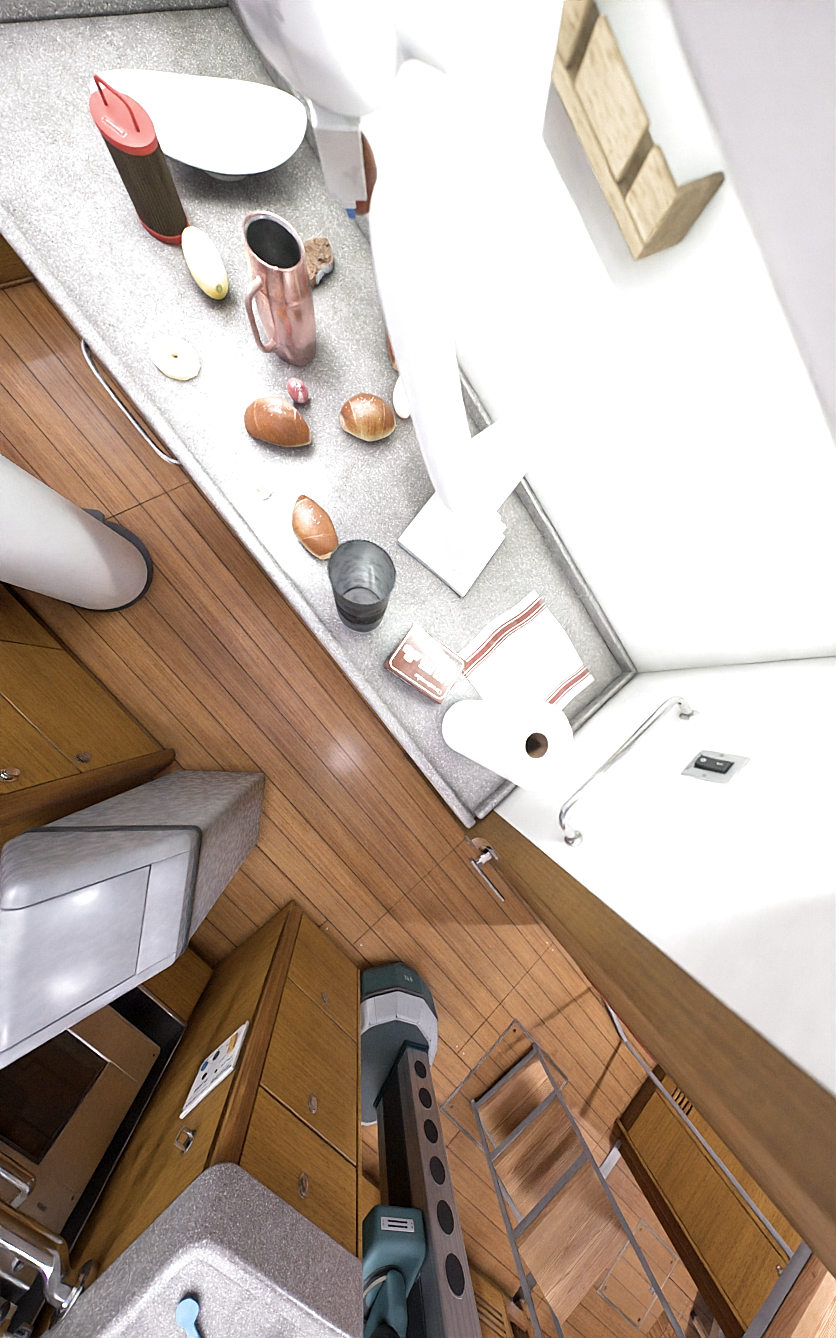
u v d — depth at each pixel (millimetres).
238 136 554
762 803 359
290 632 1425
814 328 152
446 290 264
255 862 1377
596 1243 1323
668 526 539
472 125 233
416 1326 766
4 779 694
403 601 653
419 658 615
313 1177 724
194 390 547
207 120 538
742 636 554
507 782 705
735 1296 1360
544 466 651
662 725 576
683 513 510
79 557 964
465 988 1662
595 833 464
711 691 573
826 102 121
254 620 1382
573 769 627
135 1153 749
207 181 554
